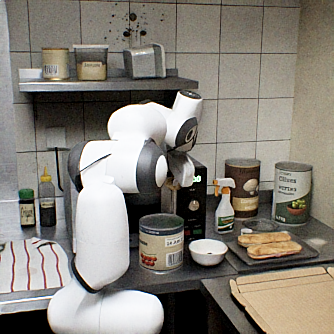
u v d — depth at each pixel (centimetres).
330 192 208.0
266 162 236.5
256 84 225.3
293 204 206.5
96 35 200.7
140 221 168.4
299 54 224.9
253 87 225.2
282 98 230.6
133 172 100.6
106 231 97.5
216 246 175.5
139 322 103.0
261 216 220.1
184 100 141.7
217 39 215.1
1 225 205.9
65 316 104.4
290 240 189.1
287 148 237.8
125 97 210.1
